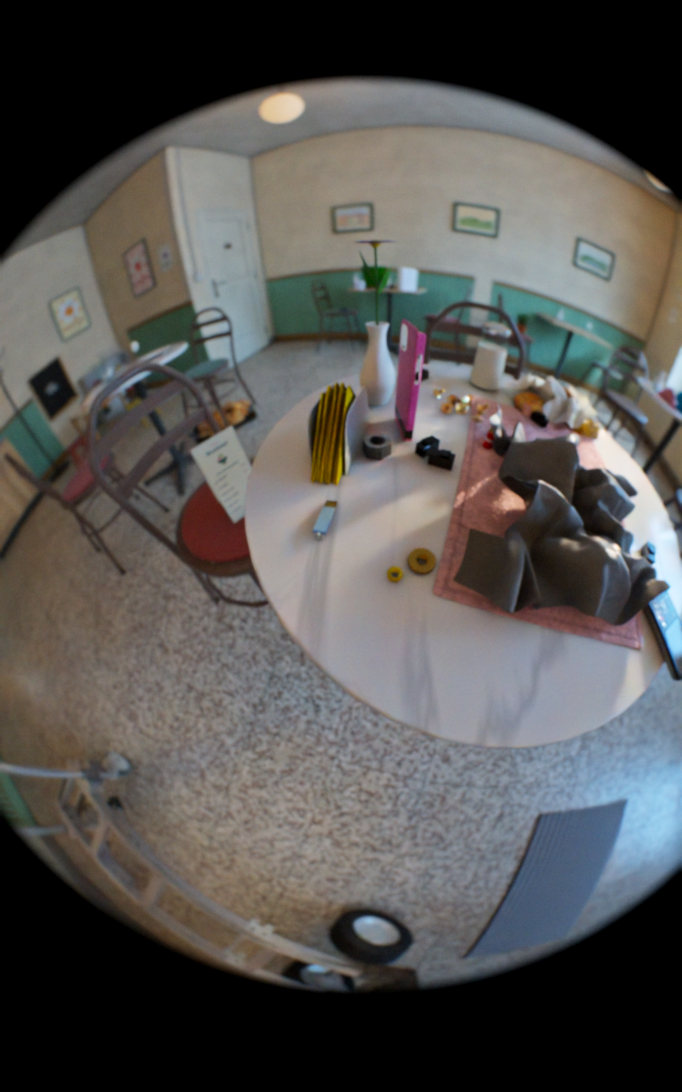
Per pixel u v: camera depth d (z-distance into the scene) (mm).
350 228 1674
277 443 348
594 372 2111
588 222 763
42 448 1443
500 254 1539
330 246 1899
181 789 536
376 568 237
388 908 294
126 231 775
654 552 209
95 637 840
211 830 456
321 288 2171
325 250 1949
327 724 735
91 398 762
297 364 2410
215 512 635
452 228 1459
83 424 2059
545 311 1851
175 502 1319
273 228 1706
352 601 220
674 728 477
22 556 1107
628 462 339
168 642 872
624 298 1232
